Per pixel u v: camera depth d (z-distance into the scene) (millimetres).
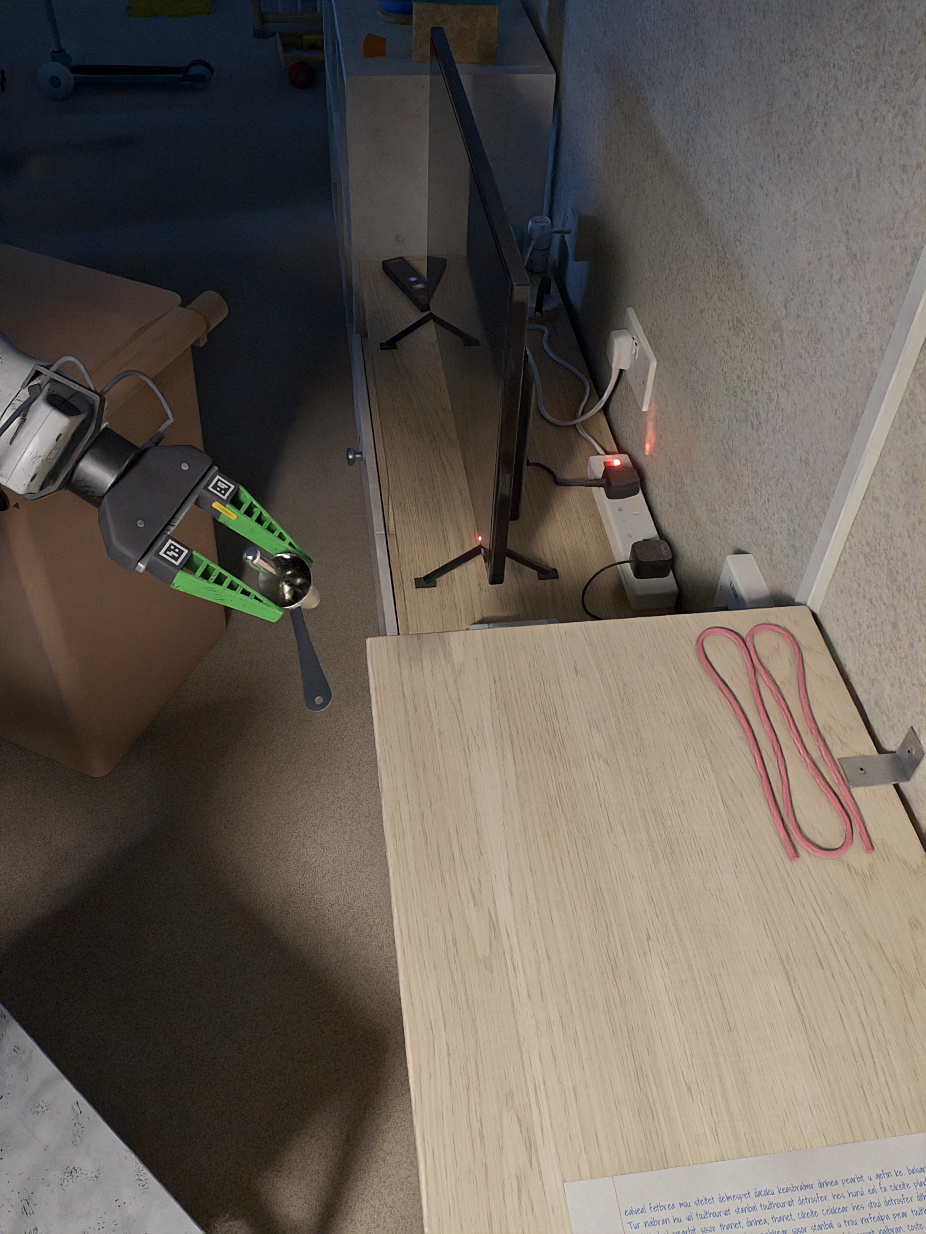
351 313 2683
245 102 3678
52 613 1513
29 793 1775
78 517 1491
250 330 2727
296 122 3582
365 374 2165
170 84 3760
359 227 2101
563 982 801
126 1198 862
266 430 2453
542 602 1487
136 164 3332
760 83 1138
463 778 922
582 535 1583
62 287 1563
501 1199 699
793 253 1091
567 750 946
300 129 3546
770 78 1113
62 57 3629
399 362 1865
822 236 1027
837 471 1032
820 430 1061
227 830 1743
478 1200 698
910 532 911
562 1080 753
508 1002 789
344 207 2485
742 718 970
